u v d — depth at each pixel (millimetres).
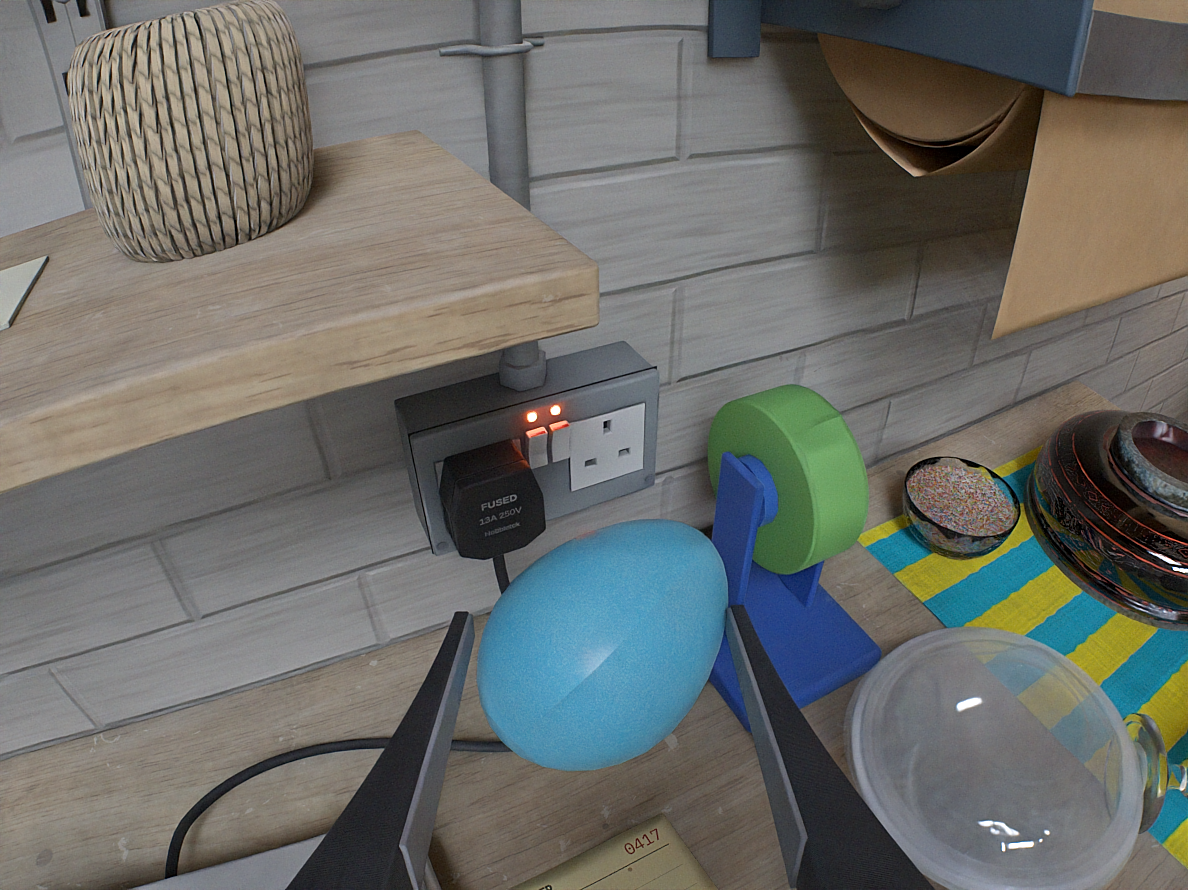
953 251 546
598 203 390
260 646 450
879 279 523
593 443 423
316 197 231
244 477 382
